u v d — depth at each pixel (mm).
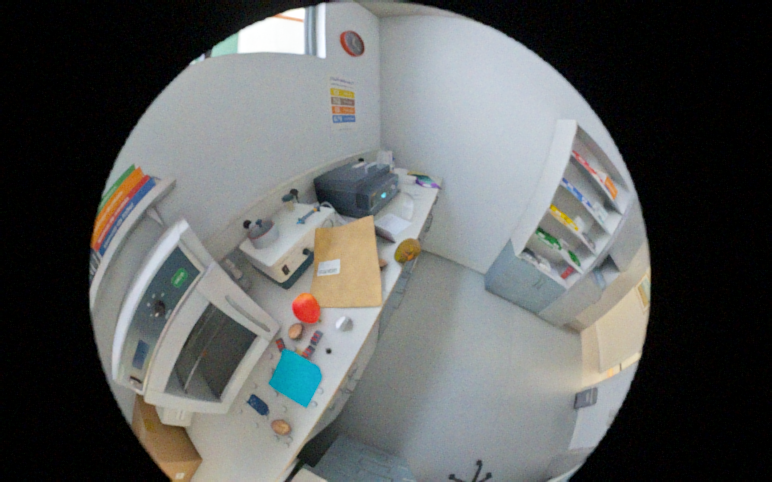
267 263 373
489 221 1181
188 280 135
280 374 315
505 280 1204
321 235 497
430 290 1518
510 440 528
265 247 410
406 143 1030
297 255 444
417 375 1062
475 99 451
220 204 365
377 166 654
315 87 354
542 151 423
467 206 1209
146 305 62
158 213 144
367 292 443
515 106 299
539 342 1041
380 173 669
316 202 823
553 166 388
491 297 1437
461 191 1137
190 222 279
